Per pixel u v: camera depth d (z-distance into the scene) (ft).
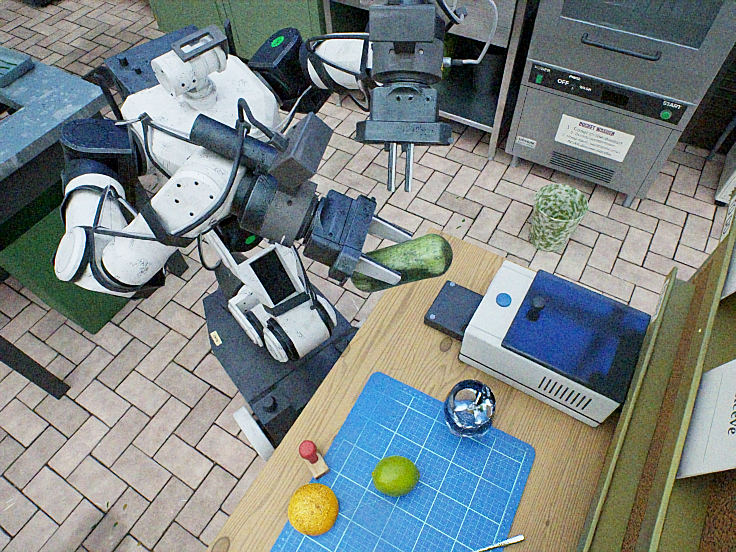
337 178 8.337
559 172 8.211
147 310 6.973
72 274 2.231
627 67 6.130
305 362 5.736
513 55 6.857
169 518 5.409
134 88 3.094
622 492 1.894
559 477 2.573
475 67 8.151
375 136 2.017
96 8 12.044
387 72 1.958
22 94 5.002
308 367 5.690
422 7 1.592
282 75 3.244
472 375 2.914
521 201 7.878
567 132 7.198
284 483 2.609
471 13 6.687
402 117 2.003
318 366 5.693
